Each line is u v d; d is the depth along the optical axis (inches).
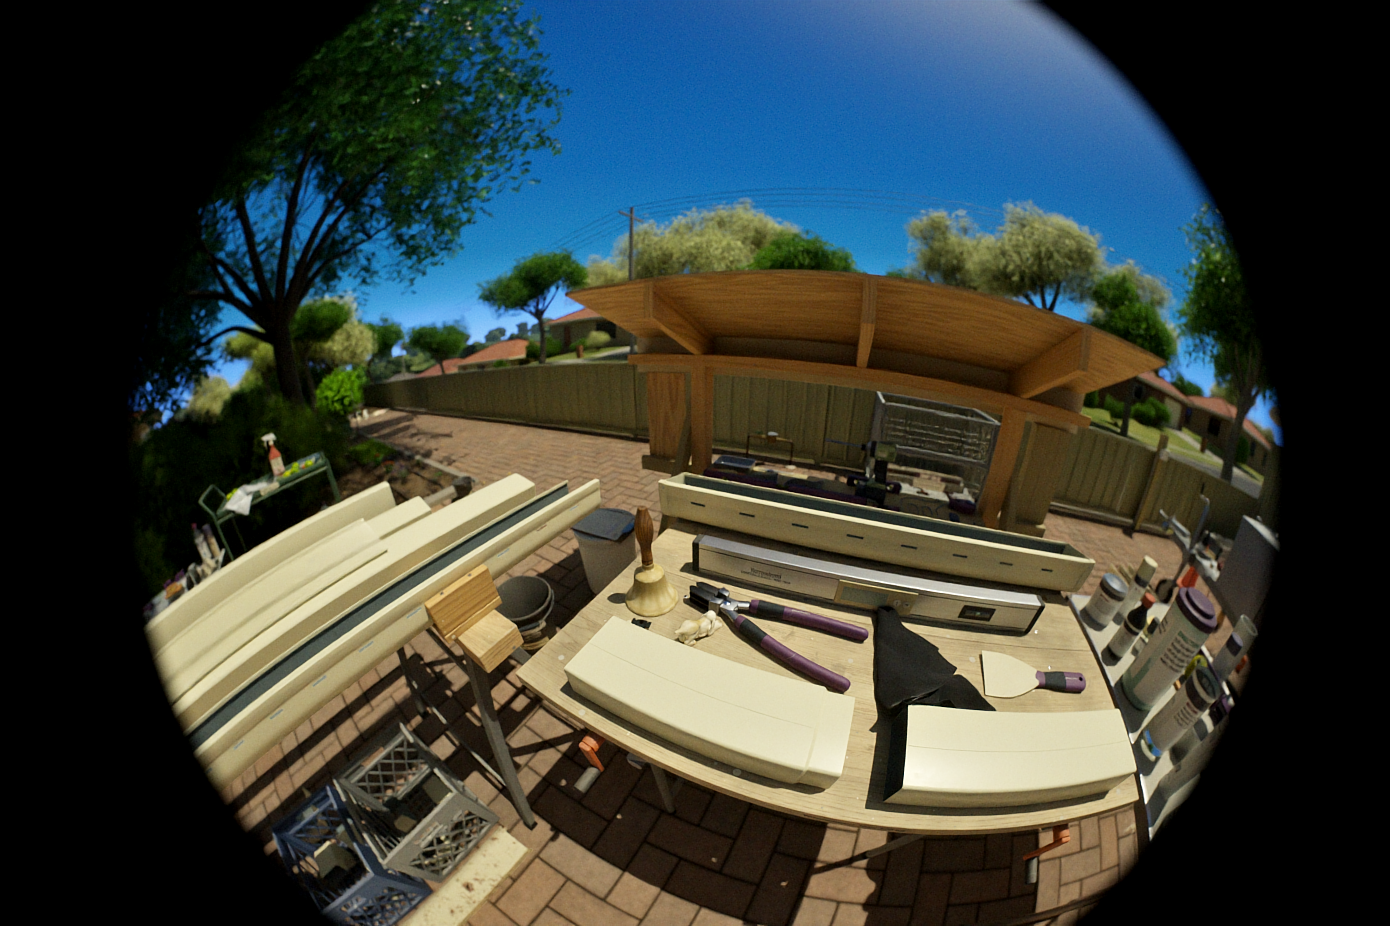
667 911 15.13
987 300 22.20
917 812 7.08
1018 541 19.76
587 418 169.80
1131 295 204.79
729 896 16.94
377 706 29.76
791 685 12.01
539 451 142.68
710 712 11.00
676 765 10.32
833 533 22.18
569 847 20.93
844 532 21.81
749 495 28.90
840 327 39.68
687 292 37.51
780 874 19.01
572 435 164.82
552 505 25.59
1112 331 278.62
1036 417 35.32
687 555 23.82
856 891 15.28
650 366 60.37
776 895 16.62
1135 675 8.06
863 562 22.55
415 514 25.83
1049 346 23.88
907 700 10.71
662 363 54.07
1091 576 52.25
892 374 40.28
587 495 29.29
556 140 87.28
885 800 7.76
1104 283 259.06
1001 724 8.05
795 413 126.39
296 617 11.00
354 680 10.37
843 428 120.55
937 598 15.91
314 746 17.22
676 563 22.94
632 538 60.87
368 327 561.31
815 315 37.87
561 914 12.85
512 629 18.61
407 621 14.24
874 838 20.98
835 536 22.19
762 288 33.62
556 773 29.72
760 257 451.96
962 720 8.90
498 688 40.05
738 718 10.73
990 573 17.89
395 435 184.04
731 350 53.21
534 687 13.12
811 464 129.26
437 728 30.71
